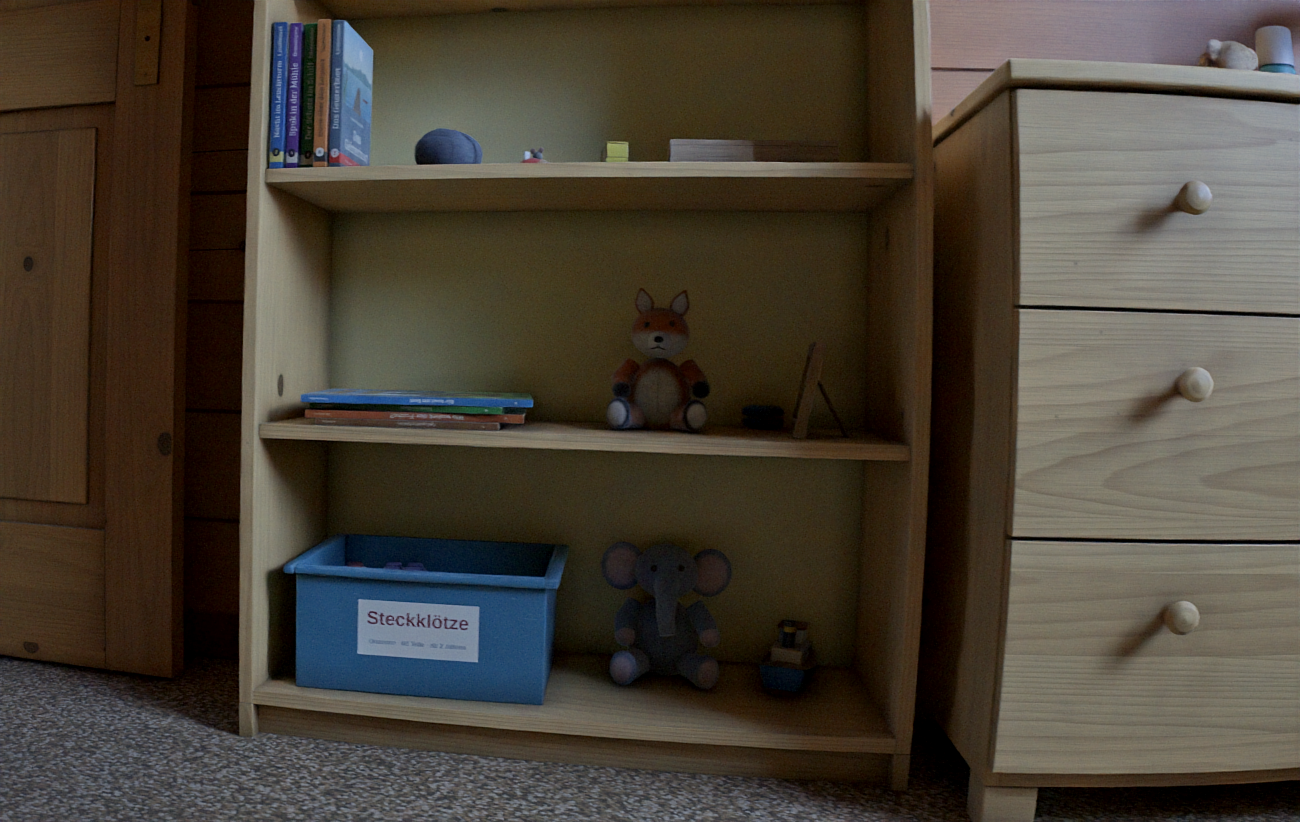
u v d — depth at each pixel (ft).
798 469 4.492
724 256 4.555
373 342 4.895
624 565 4.440
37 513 4.884
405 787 3.608
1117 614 2.991
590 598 4.687
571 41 4.691
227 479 5.134
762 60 4.512
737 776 3.718
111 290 4.737
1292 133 2.852
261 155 4.029
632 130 4.637
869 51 4.330
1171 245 2.951
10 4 4.920
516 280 4.751
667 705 3.951
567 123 4.698
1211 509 2.926
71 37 4.790
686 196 4.168
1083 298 3.014
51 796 3.384
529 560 4.662
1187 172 2.936
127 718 4.200
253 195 4.034
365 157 4.372
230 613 5.136
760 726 3.704
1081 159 3.010
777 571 4.512
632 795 3.557
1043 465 3.043
